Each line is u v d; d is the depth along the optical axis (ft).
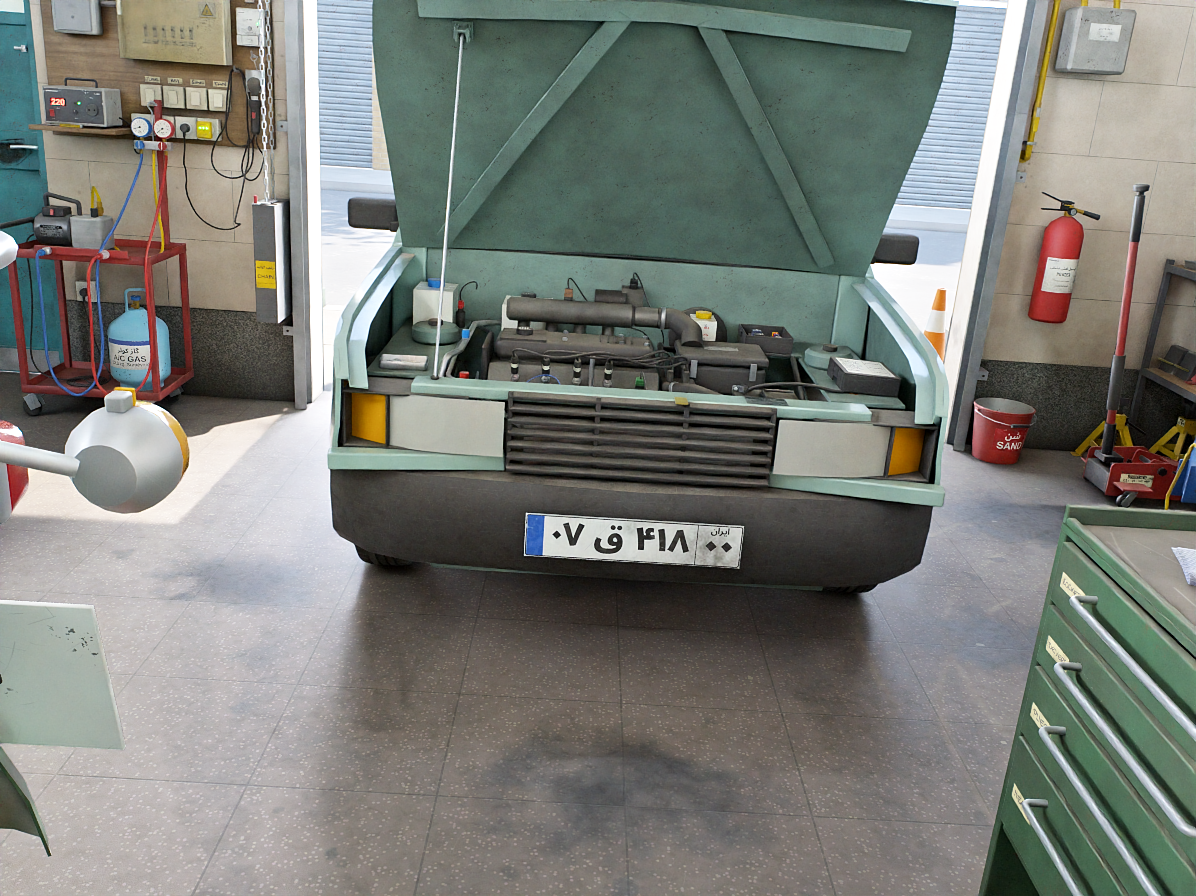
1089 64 13.797
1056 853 4.583
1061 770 4.815
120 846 6.719
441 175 10.224
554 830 7.139
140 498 1.734
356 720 8.192
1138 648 4.237
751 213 10.537
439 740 8.017
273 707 8.282
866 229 10.566
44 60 14.287
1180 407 15.869
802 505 8.415
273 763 7.620
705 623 10.074
